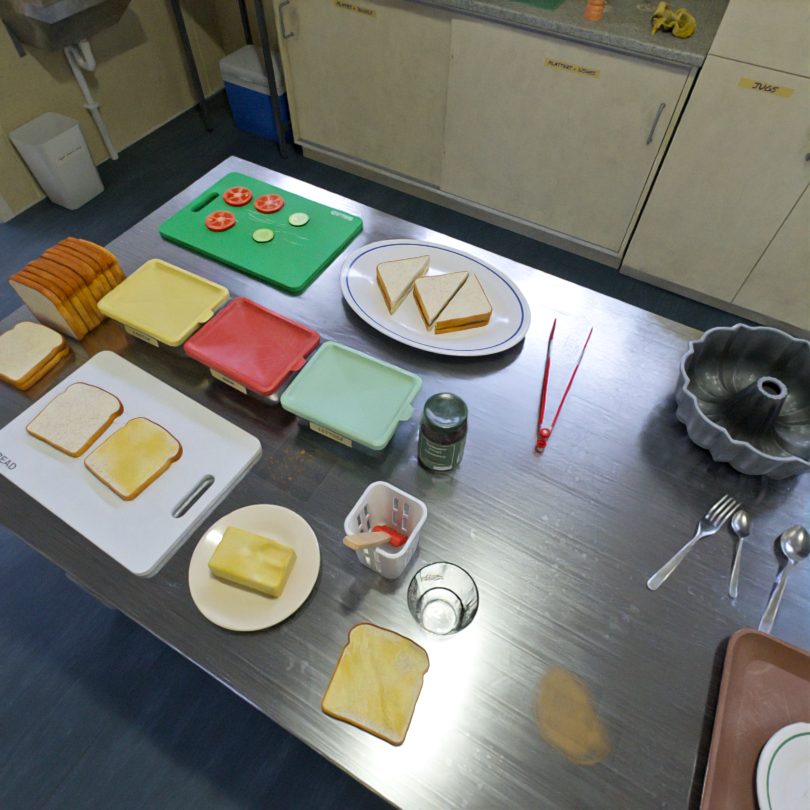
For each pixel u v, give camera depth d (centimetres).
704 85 176.2
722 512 83.2
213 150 298.7
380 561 71.3
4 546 170.9
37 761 139.2
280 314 95.7
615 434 90.8
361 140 266.5
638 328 104.6
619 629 73.2
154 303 97.8
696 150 190.4
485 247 256.1
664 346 102.1
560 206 235.6
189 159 293.4
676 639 72.6
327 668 69.9
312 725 66.3
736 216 198.9
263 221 119.3
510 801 62.4
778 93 168.1
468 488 84.8
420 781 63.3
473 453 88.3
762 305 217.1
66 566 76.8
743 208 195.8
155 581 75.9
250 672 69.5
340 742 65.4
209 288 99.9
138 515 80.1
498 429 91.0
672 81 183.4
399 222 121.8
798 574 77.9
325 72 250.2
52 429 86.9
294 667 69.9
